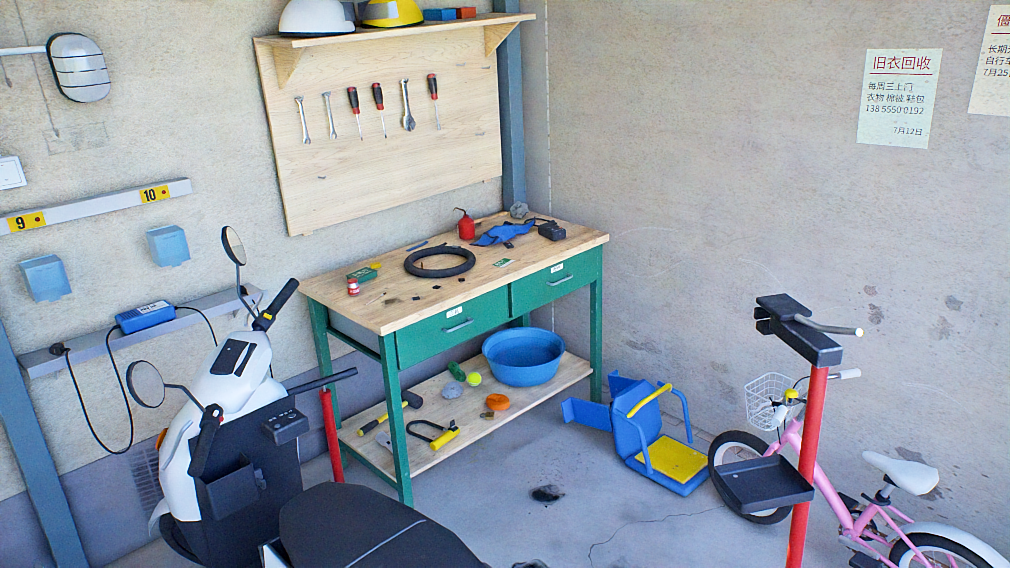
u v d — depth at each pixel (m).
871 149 2.389
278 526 2.276
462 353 3.681
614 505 2.857
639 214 3.165
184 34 2.408
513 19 2.959
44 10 2.142
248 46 2.557
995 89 2.101
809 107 2.492
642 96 2.967
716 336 3.067
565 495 2.921
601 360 3.411
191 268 2.624
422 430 3.027
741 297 2.918
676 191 2.988
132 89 2.346
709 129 2.792
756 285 2.852
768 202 2.707
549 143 3.427
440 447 2.916
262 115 2.654
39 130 2.208
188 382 2.730
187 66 2.439
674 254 3.094
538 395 3.230
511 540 2.710
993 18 2.056
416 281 2.772
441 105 3.137
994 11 2.049
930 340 2.442
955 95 2.176
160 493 2.769
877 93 2.324
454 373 3.388
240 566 2.226
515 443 3.247
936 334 2.422
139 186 2.422
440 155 3.204
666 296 3.196
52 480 2.407
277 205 2.785
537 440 3.260
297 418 2.067
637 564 2.581
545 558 2.623
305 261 2.931
